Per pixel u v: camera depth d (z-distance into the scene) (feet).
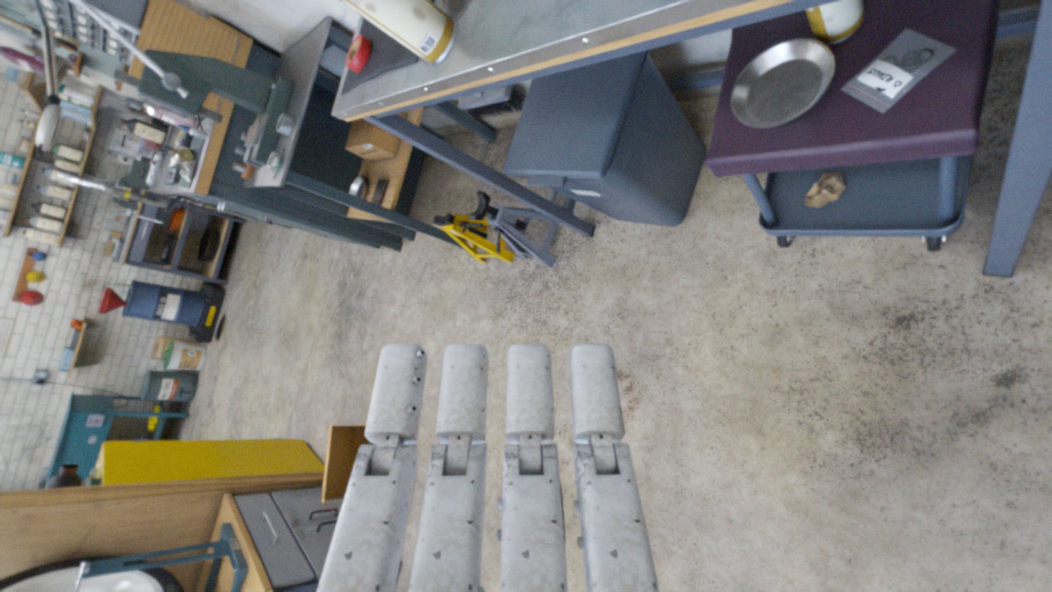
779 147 2.324
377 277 8.009
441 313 6.435
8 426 13.926
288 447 8.095
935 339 2.776
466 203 6.574
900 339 2.891
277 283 11.795
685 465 3.655
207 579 5.658
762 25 2.527
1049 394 2.419
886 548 2.734
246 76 4.851
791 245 3.449
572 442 4.451
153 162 9.616
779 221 3.281
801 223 3.177
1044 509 2.351
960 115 1.851
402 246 7.618
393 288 7.534
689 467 3.630
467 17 1.941
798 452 3.144
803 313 3.299
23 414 14.103
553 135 3.365
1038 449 2.406
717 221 3.895
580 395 0.425
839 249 3.226
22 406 14.050
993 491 2.485
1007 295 2.603
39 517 4.966
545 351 0.453
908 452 2.755
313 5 4.579
